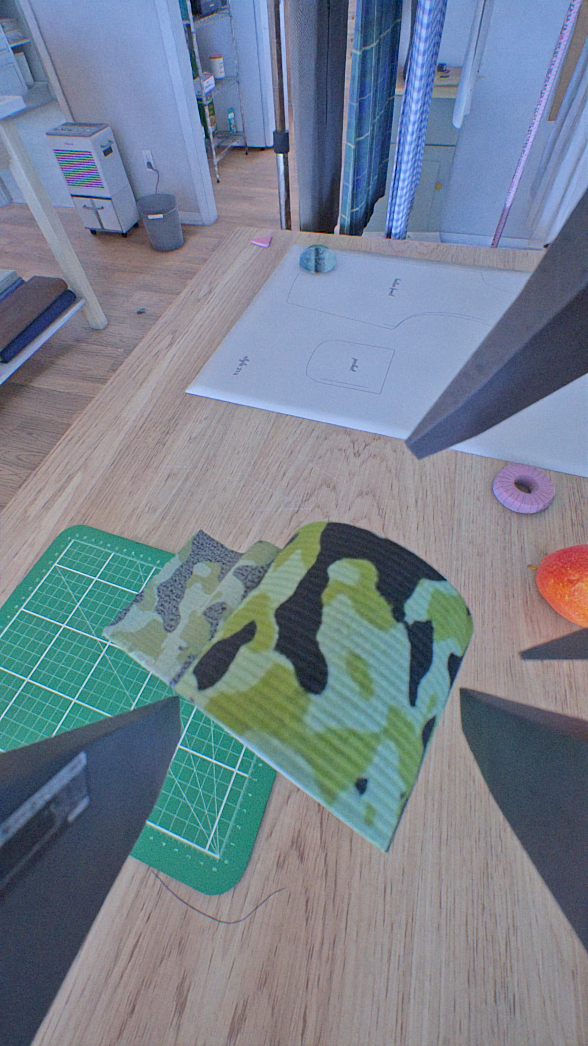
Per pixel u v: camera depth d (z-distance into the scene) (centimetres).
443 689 8.3
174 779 29.5
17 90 467.8
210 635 10.9
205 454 47.7
